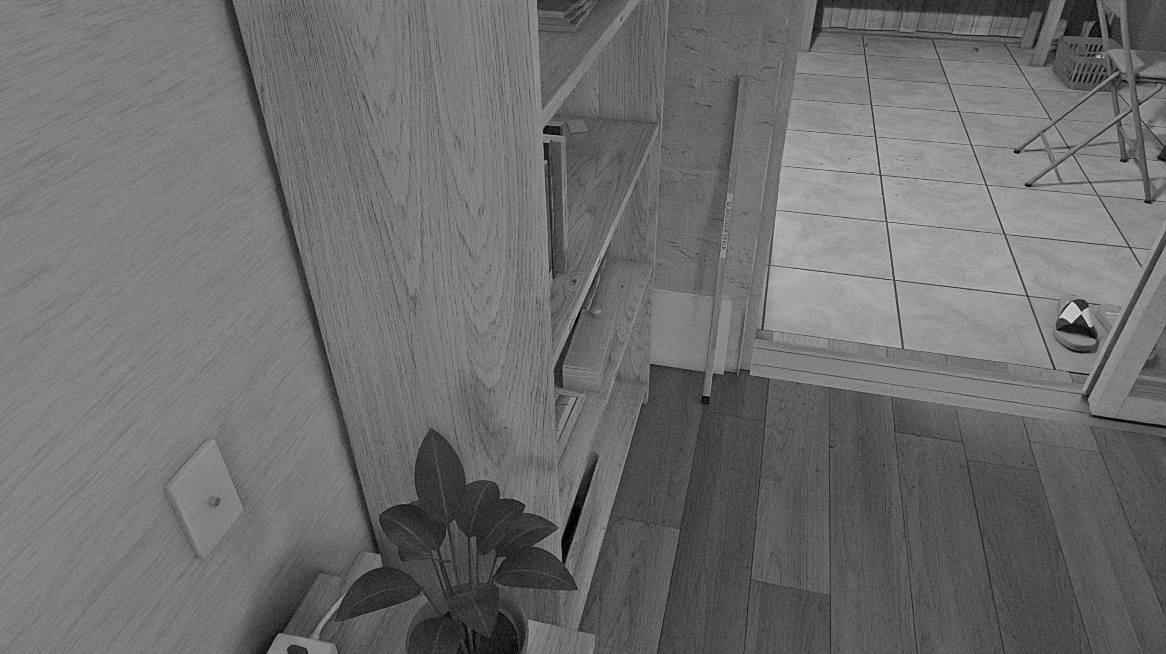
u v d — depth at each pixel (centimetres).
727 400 205.2
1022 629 150.7
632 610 155.0
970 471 184.0
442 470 72.5
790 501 177.2
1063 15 437.8
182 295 77.0
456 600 70.5
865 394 206.4
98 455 69.4
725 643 149.0
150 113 69.9
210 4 75.3
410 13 72.0
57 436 64.9
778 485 181.1
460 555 121.5
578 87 158.2
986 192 299.9
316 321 101.6
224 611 90.8
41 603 65.7
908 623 152.0
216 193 79.7
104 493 70.7
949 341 224.4
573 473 126.3
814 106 375.1
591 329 148.9
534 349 92.4
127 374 71.4
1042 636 149.5
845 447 190.8
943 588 158.4
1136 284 183.8
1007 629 150.8
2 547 61.3
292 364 97.6
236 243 83.9
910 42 456.2
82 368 66.5
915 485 180.7
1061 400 202.9
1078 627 151.0
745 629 151.5
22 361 60.8
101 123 64.9
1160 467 184.3
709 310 202.1
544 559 74.5
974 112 366.6
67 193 62.7
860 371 213.3
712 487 180.8
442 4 70.7
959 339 225.1
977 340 224.6
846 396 205.9
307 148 83.7
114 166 66.8
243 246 85.1
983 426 196.2
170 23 70.7
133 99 67.8
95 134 64.5
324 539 111.7
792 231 277.1
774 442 192.5
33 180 59.6
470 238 85.3
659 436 194.6
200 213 77.9
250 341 88.6
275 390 94.7
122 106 66.8
